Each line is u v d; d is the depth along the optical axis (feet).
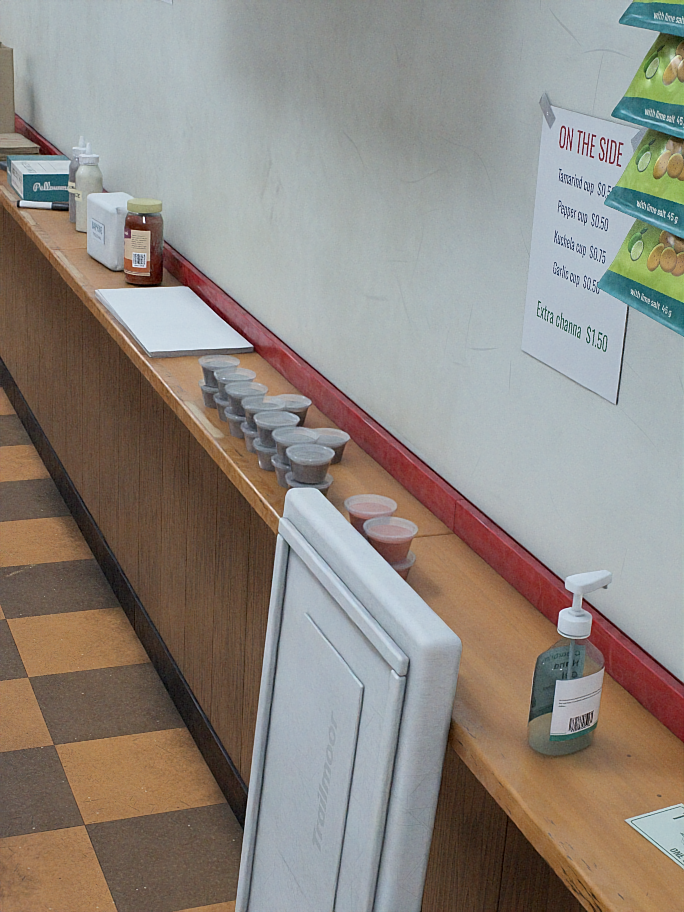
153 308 9.453
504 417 6.072
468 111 6.171
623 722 5.045
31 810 9.833
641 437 5.140
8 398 17.487
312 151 7.877
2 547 13.638
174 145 10.350
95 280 10.191
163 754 10.551
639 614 5.234
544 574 5.761
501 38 5.862
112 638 12.121
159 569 11.424
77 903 8.969
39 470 15.449
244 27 8.764
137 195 11.416
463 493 6.480
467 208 6.244
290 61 8.087
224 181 9.344
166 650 11.349
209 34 9.411
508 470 6.073
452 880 6.764
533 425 5.850
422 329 6.751
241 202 9.057
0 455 15.786
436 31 6.395
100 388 12.906
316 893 5.693
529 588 5.858
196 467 10.241
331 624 5.562
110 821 9.767
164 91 10.488
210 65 9.439
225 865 9.396
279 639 6.084
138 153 11.294
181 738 10.762
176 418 10.636
